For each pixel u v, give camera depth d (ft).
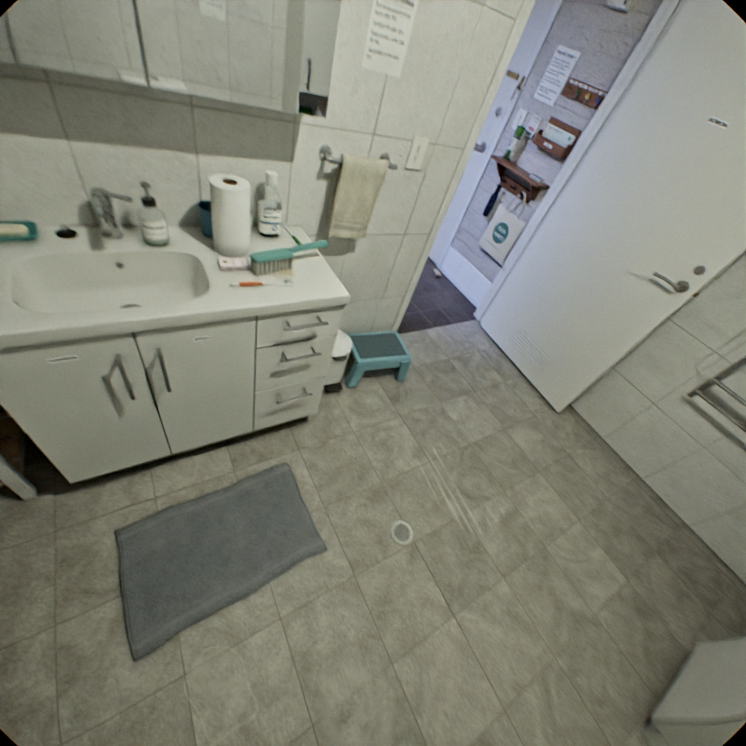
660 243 5.557
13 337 2.509
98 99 2.895
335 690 3.766
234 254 3.700
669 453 6.548
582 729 4.113
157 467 4.785
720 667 4.157
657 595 5.464
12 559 3.804
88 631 3.589
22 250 3.029
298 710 3.598
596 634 4.843
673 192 5.317
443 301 9.498
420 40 3.670
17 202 3.133
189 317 3.068
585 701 4.300
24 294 2.930
